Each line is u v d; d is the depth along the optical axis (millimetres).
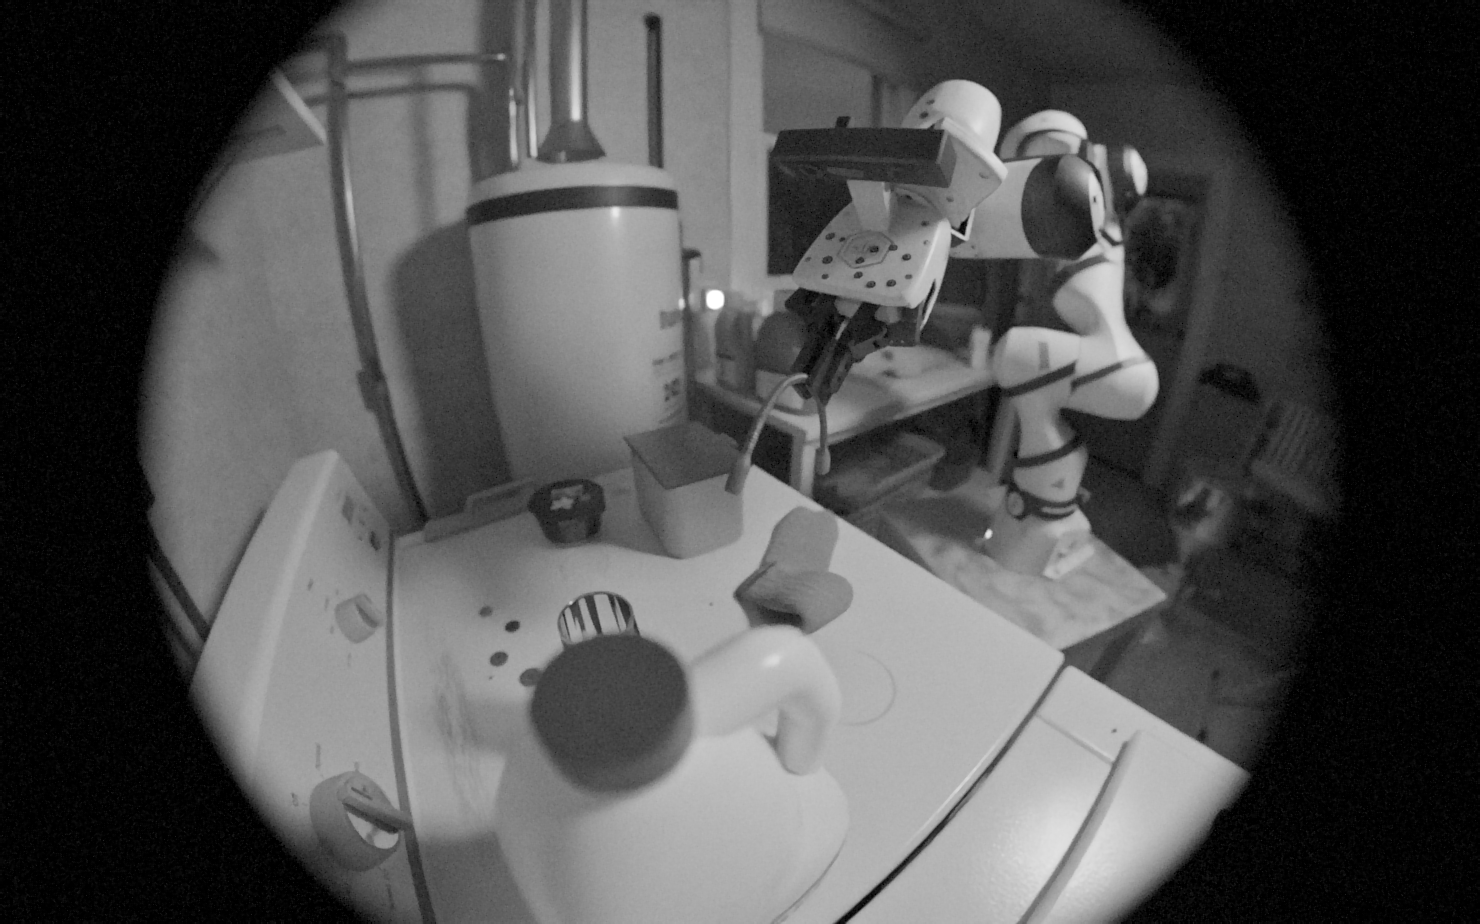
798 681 140
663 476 524
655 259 769
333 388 826
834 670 408
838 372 306
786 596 448
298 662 227
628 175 671
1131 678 1211
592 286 707
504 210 631
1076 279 563
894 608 480
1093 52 1565
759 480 750
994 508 856
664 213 760
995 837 244
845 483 1905
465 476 1102
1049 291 618
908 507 871
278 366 688
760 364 1094
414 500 987
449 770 290
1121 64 1578
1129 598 587
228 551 393
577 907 84
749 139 1206
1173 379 2260
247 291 555
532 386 762
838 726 352
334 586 335
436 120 752
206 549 343
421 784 272
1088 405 552
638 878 88
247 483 489
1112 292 537
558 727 91
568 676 105
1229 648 1199
